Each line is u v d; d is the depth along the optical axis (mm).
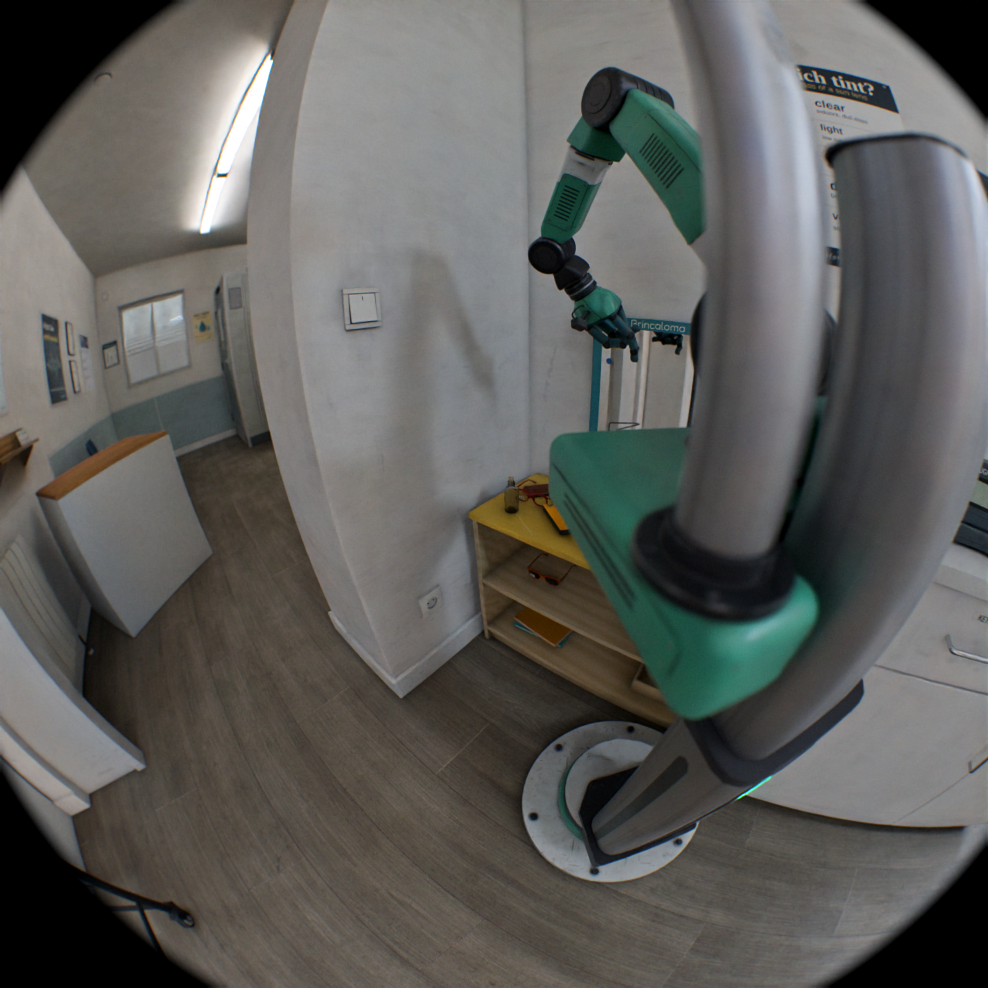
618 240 744
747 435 108
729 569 126
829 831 347
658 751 286
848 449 121
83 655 623
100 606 830
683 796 225
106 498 823
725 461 117
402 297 654
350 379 622
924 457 79
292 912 248
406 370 723
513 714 920
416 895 395
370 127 421
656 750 293
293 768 657
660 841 436
